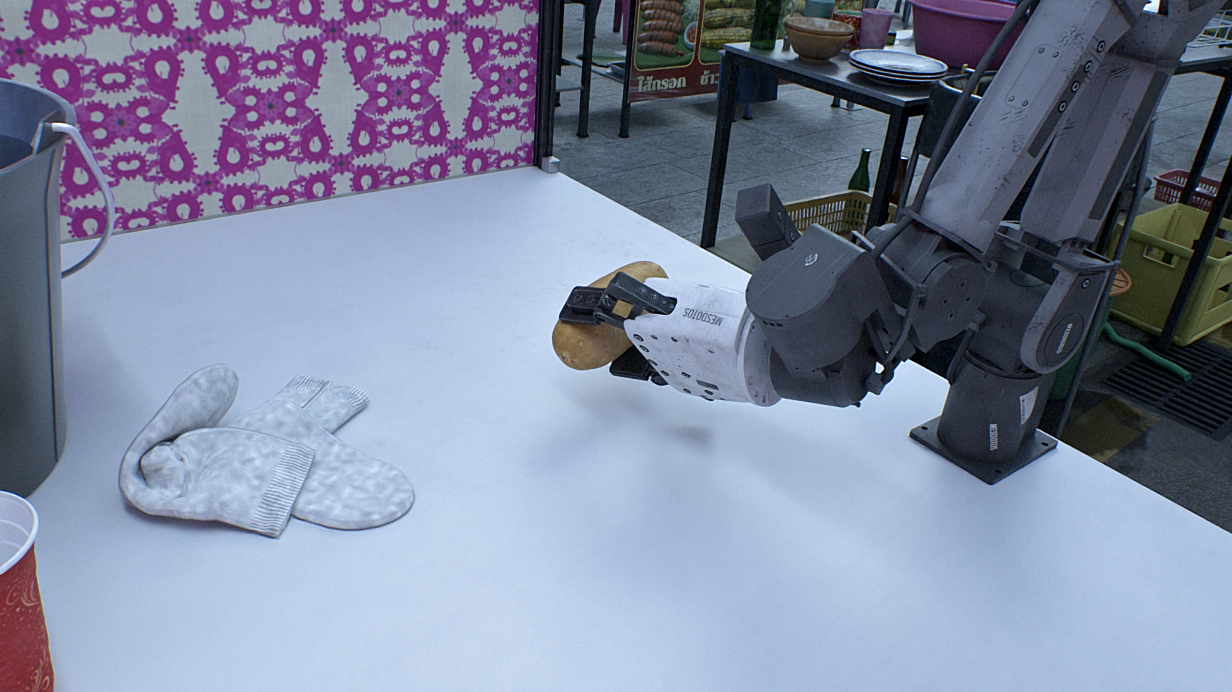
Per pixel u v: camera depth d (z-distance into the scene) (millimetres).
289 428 665
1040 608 602
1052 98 572
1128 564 647
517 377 805
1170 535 679
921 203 598
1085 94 641
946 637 574
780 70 2070
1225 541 677
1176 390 2378
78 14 890
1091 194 643
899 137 1872
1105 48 574
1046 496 710
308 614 552
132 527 605
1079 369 1946
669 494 679
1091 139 636
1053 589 619
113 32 915
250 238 1016
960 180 599
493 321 891
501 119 1236
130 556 581
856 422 783
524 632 553
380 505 633
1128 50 616
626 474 696
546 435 732
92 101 930
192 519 616
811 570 619
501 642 545
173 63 961
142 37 933
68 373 757
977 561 639
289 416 669
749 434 755
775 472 712
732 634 564
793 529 655
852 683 537
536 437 729
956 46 2106
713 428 759
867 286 568
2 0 847
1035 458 751
